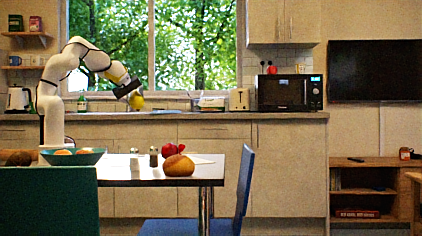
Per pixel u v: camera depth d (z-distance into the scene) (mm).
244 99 3442
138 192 3266
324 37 3815
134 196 3267
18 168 1299
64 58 1890
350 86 3744
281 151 3243
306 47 3772
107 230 3337
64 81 3934
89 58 1981
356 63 3743
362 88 3742
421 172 3402
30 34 3671
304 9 3488
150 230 1855
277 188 3244
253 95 3823
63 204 1317
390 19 3803
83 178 1305
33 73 3865
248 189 1641
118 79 2085
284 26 3492
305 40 3488
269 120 3245
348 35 3811
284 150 3243
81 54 1956
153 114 3223
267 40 3494
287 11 3491
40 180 1304
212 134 3254
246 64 3824
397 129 3802
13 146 3286
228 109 3568
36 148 3282
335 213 3506
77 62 1921
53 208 1318
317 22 3486
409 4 3799
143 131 3265
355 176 3800
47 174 1302
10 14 3737
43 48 3868
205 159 1981
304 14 3488
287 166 3242
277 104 3350
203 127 3255
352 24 3810
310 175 3239
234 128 3251
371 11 3806
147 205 3265
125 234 3332
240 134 3250
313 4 3486
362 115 3808
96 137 3273
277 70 3820
